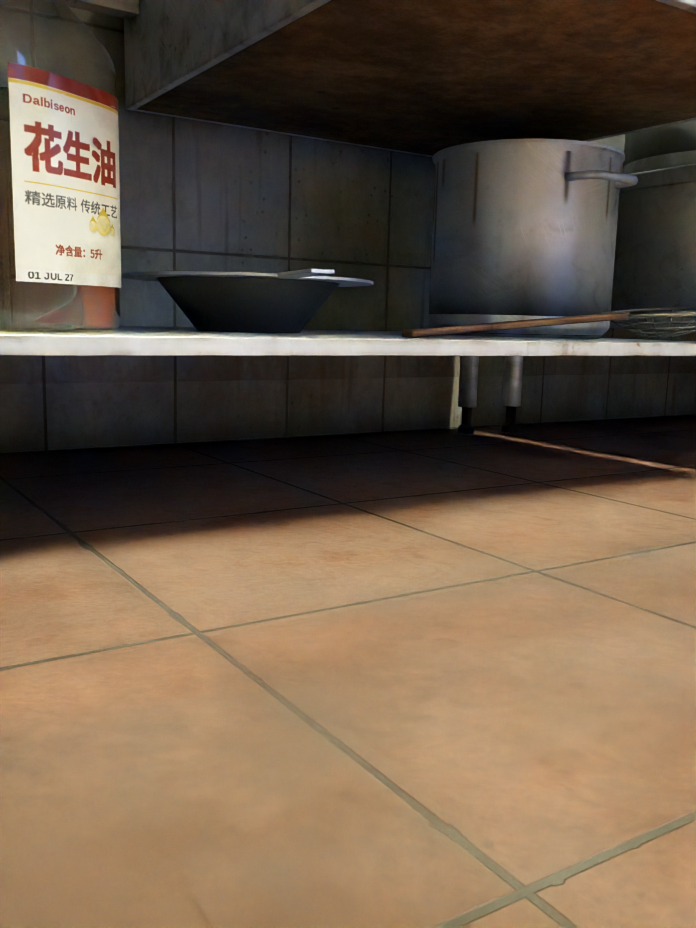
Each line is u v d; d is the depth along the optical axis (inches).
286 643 21.57
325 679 19.47
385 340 31.48
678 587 27.11
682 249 50.08
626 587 26.96
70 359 50.24
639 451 56.77
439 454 53.22
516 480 45.01
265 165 54.91
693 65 38.07
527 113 47.45
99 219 28.70
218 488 40.86
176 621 22.92
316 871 12.63
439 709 18.11
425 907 11.97
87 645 21.10
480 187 45.12
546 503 39.38
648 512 38.03
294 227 56.67
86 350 25.77
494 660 20.83
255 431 57.41
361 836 13.58
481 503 39.01
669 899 12.28
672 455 55.36
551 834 13.77
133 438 52.99
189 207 52.67
